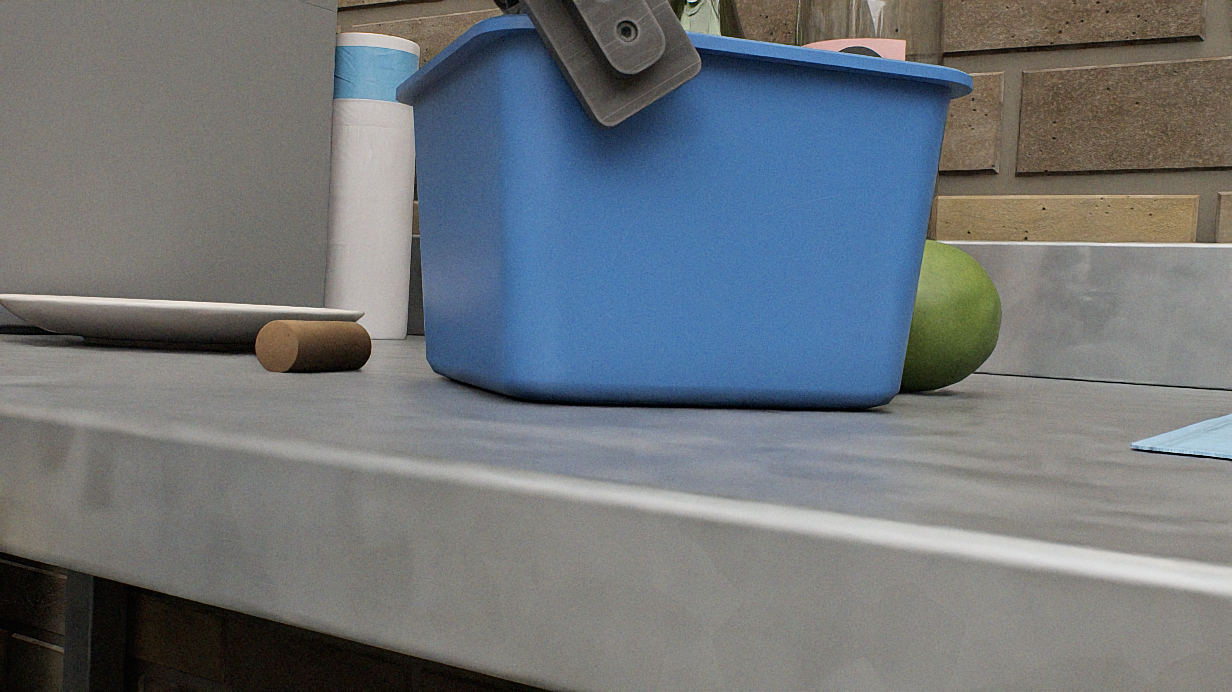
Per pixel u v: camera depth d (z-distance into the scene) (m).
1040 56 0.752
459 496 0.207
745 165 0.345
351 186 0.829
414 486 0.212
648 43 0.308
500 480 0.203
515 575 0.200
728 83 0.340
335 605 0.222
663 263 0.340
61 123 0.640
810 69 0.348
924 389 0.488
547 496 0.197
